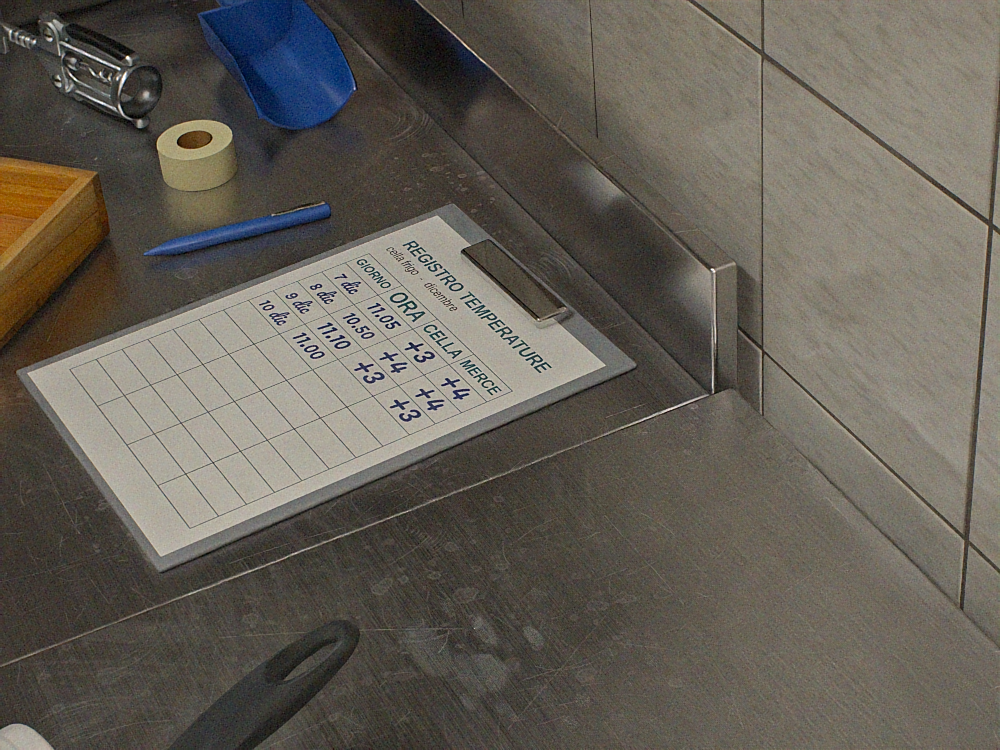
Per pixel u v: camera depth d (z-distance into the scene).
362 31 1.653
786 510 1.165
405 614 1.122
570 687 1.071
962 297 1.056
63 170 1.446
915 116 1.040
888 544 1.137
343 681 1.086
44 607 1.177
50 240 1.401
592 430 1.264
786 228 1.198
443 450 1.257
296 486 1.236
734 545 1.146
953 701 1.044
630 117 1.338
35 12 1.719
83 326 1.389
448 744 1.047
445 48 1.501
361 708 1.070
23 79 1.661
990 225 1.015
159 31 1.707
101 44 1.557
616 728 1.047
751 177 1.217
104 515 1.236
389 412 1.285
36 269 1.391
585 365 1.308
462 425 1.270
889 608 1.099
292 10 1.653
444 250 1.419
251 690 1.015
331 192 1.496
